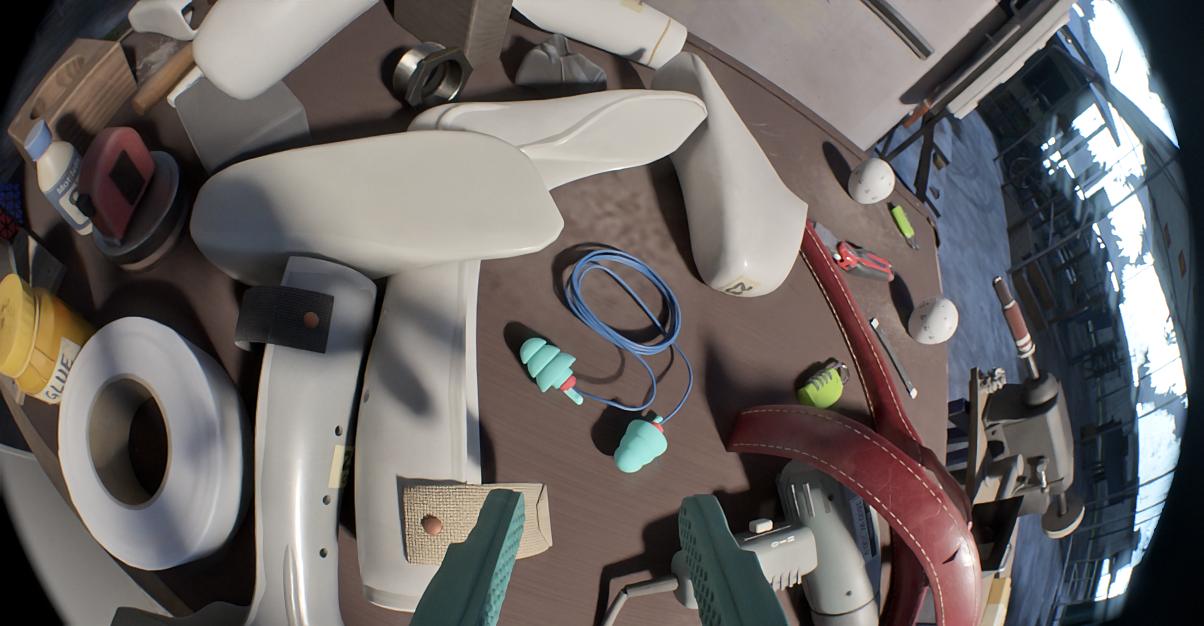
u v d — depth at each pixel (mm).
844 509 251
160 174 215
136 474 172
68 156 146
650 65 455
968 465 583
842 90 917
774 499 317
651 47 427
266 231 193
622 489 286
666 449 307
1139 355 4337
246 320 180
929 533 183
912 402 415
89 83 178
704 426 323
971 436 591
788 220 340
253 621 136
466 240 215
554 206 236
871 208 527
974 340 2089
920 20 647
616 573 261
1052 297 2678
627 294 345
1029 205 4715
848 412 375
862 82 863
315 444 182
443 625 70
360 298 217
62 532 355
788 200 346
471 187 226
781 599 284
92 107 198
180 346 178
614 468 290
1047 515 493
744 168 329
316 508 177
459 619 72
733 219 321
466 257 219
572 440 289
